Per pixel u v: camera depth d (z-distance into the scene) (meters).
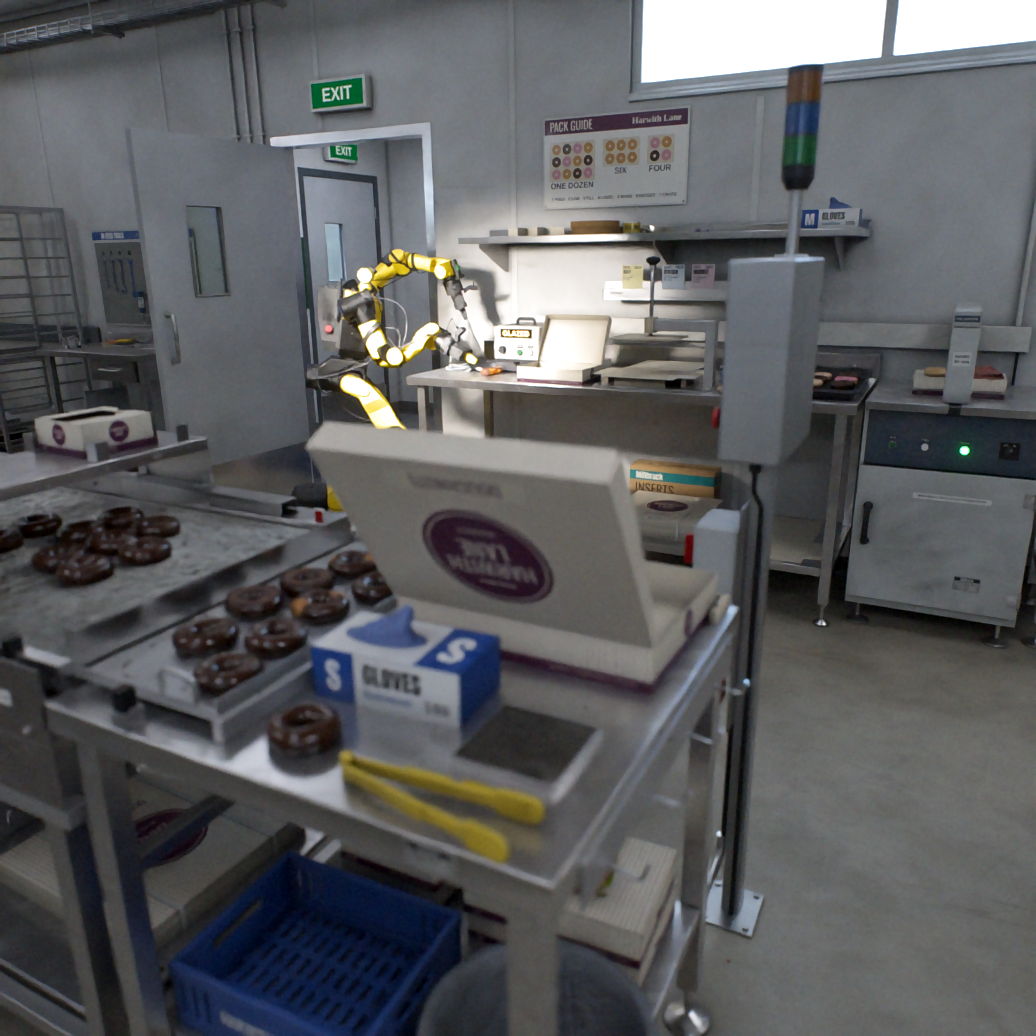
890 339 3.626
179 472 1.953
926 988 1.706
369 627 1.127
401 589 1.267
